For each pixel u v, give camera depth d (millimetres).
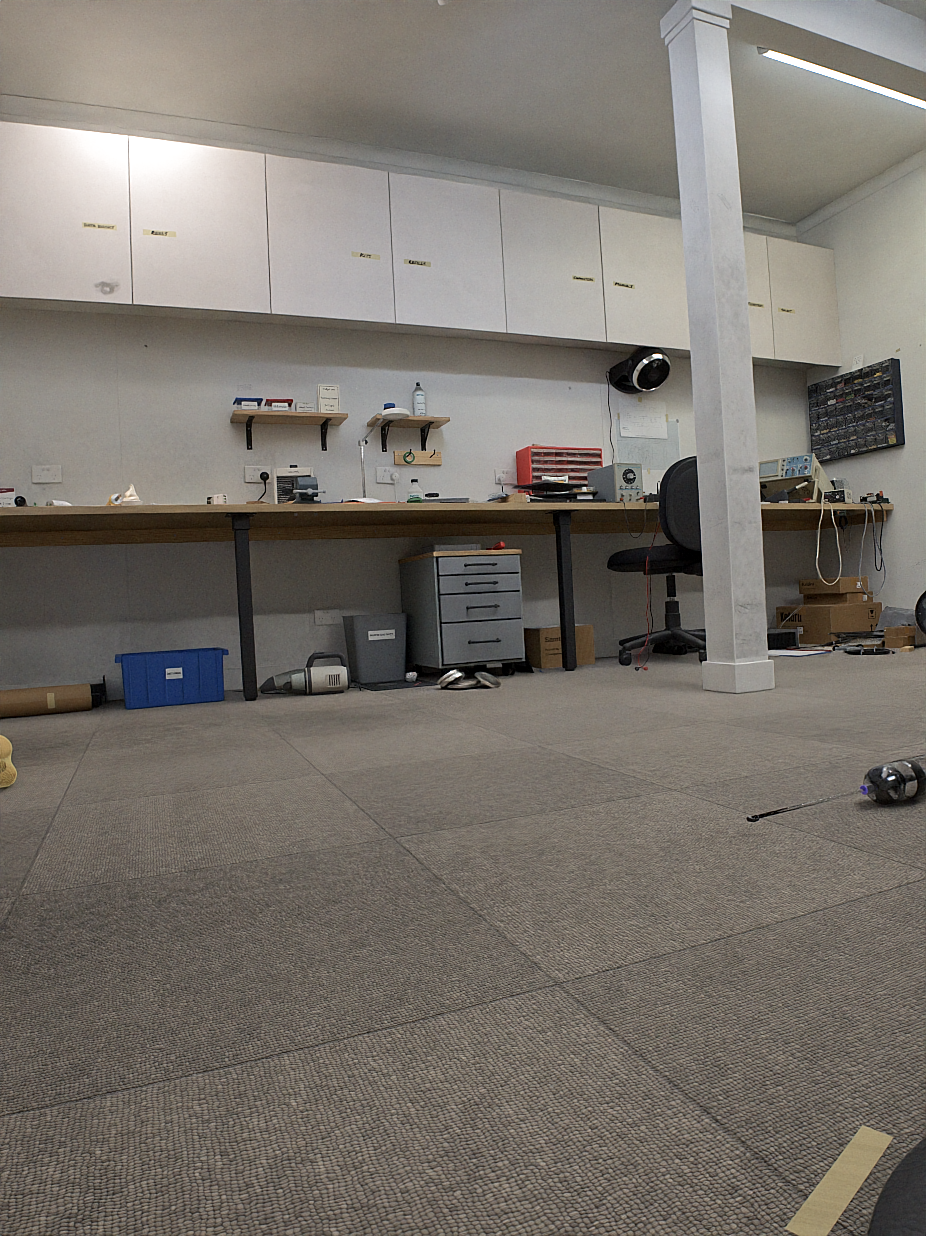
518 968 718
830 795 1235
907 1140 452
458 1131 493
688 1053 565
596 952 741
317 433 3615
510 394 3987
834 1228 391
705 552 2594
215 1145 487
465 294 3597
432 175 3832
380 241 3444
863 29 2756
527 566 4018
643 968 703
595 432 4175
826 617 4171
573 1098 521
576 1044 587
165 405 3364
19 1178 456
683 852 1012
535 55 3076
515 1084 541
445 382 3854
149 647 3337
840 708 2072
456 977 706
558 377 4092
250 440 3477
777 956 707
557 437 4088
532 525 4007
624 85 3293
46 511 2681
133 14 2700
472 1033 611
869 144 3796
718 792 1299
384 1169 460
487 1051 584
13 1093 545
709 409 2531
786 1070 534
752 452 2521
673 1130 481
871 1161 437
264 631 3521
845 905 808
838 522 4571
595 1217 413
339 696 3000
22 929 853
